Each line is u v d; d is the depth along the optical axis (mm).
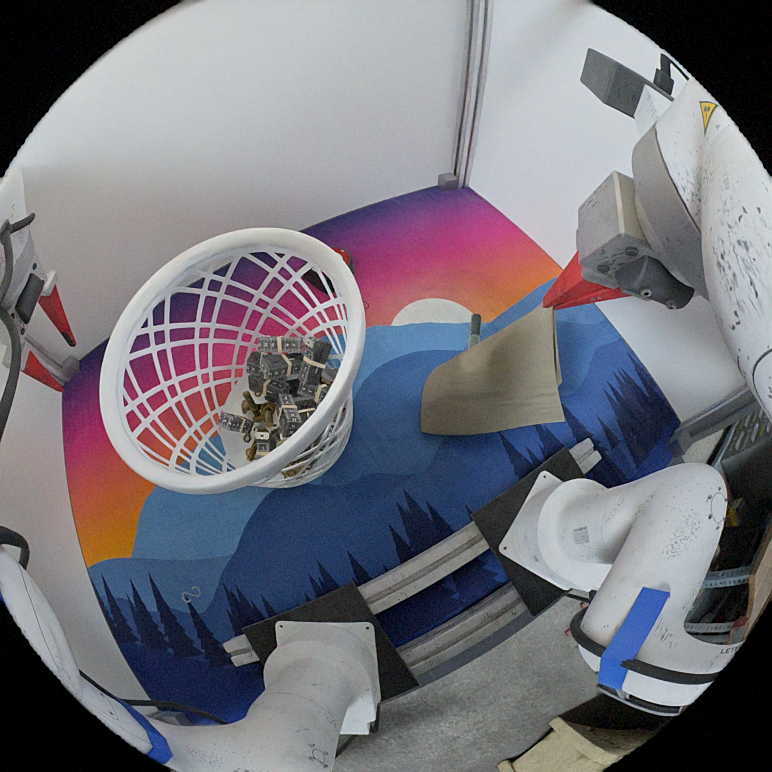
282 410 431
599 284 148
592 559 254
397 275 627
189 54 230
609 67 68
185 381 543
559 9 170
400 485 468
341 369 248
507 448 486
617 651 107
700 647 66
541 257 654
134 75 196
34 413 412
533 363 306
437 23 339
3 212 54
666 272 99
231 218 571
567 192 512
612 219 100
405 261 643
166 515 444
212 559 419
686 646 76
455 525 442
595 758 292
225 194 518
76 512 430
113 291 521
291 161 532
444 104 546
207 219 540
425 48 398
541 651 991
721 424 359
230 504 456
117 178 348
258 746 99
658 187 65
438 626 382
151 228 477
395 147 611
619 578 153
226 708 305
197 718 282
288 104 420
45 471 393
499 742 779
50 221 297
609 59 64
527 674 948
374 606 364
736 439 1082
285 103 416
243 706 312
